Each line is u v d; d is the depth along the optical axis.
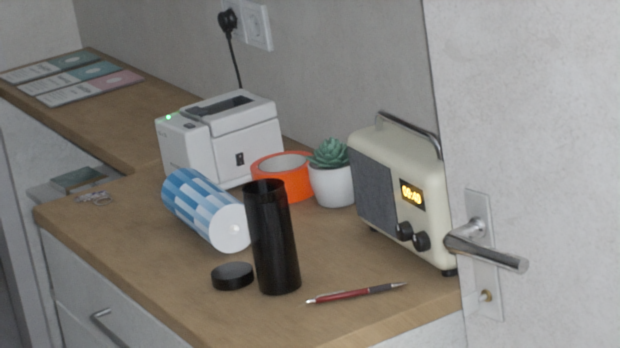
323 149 2.296
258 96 2.491
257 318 1.991
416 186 1.986
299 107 2.589
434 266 2.057
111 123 2.899
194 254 2.228
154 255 2.248
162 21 3.034
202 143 2.402
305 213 2.311
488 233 1.797
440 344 1.985
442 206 1.967
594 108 1.589
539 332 1.792
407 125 2.048
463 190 1.818
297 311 1.992
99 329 2.393
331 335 1.911
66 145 3.498
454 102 1.775
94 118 2.947
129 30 3.221
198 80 2.960
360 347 1.921
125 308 2.229
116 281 2.224
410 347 1.962
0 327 4.288
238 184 2.455
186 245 2.265
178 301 2.081
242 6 2.647
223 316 2.013
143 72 3.203
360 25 2.306
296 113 2.607
